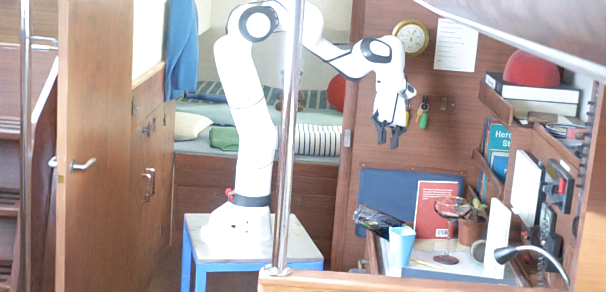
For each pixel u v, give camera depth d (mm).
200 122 5070
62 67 2428
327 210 4811
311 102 6196
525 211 2561
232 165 4769
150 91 3982
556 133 2602
